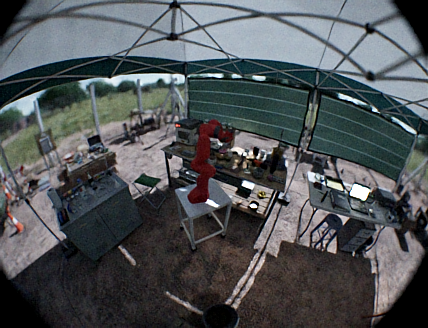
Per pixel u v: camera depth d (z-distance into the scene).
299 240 1.512
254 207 1.892
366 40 0.432
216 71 2.110
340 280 0.764
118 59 1.235
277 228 1.758
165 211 2.031
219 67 2.053
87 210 0.969
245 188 2.170
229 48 1.602
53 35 0.357
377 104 0.934
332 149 1.566
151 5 0.755
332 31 0.633
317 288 0.813
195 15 1.056
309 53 1.114
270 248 1.478
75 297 0.494
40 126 2.004
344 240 1.153
